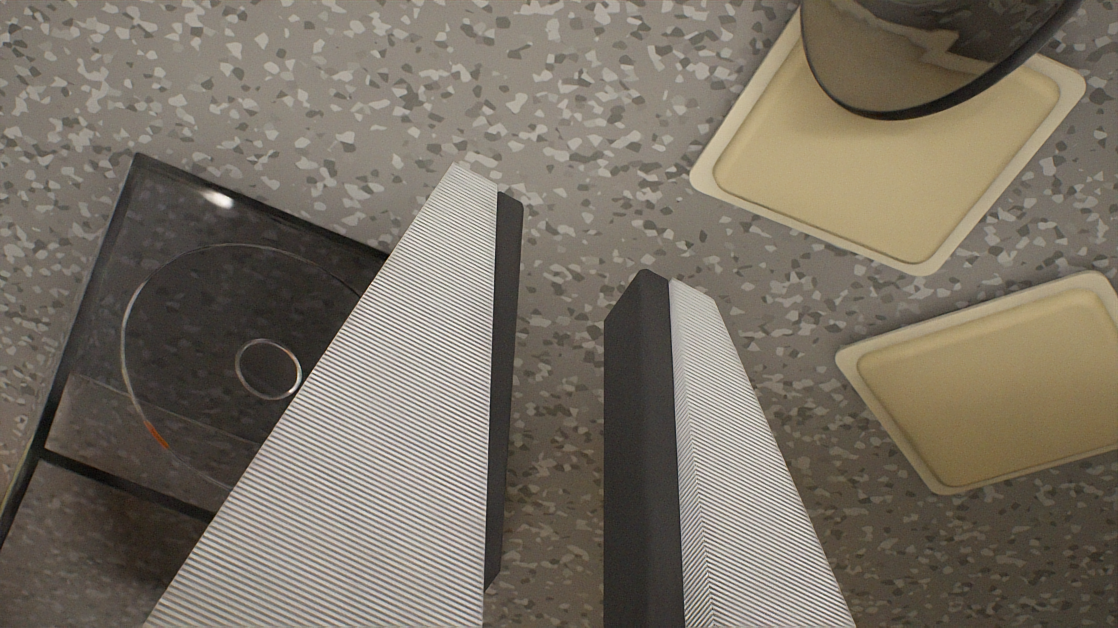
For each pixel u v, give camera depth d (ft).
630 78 1.225
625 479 0.338
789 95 1.193
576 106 1.248
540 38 1.211
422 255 0.338
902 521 1.518
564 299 1.381
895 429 1.421
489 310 0.335
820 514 1.523
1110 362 1.329
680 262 1.339
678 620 0.303
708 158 1.251
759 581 0.312
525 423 1.486
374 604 0.255
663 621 0.301
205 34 1.241
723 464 0.337
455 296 0.332
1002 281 1.313
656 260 1.341
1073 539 1.509
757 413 0.359
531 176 1.298
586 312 1.388
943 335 1.337
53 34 1.257
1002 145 1.199
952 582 1.568
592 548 1.593
